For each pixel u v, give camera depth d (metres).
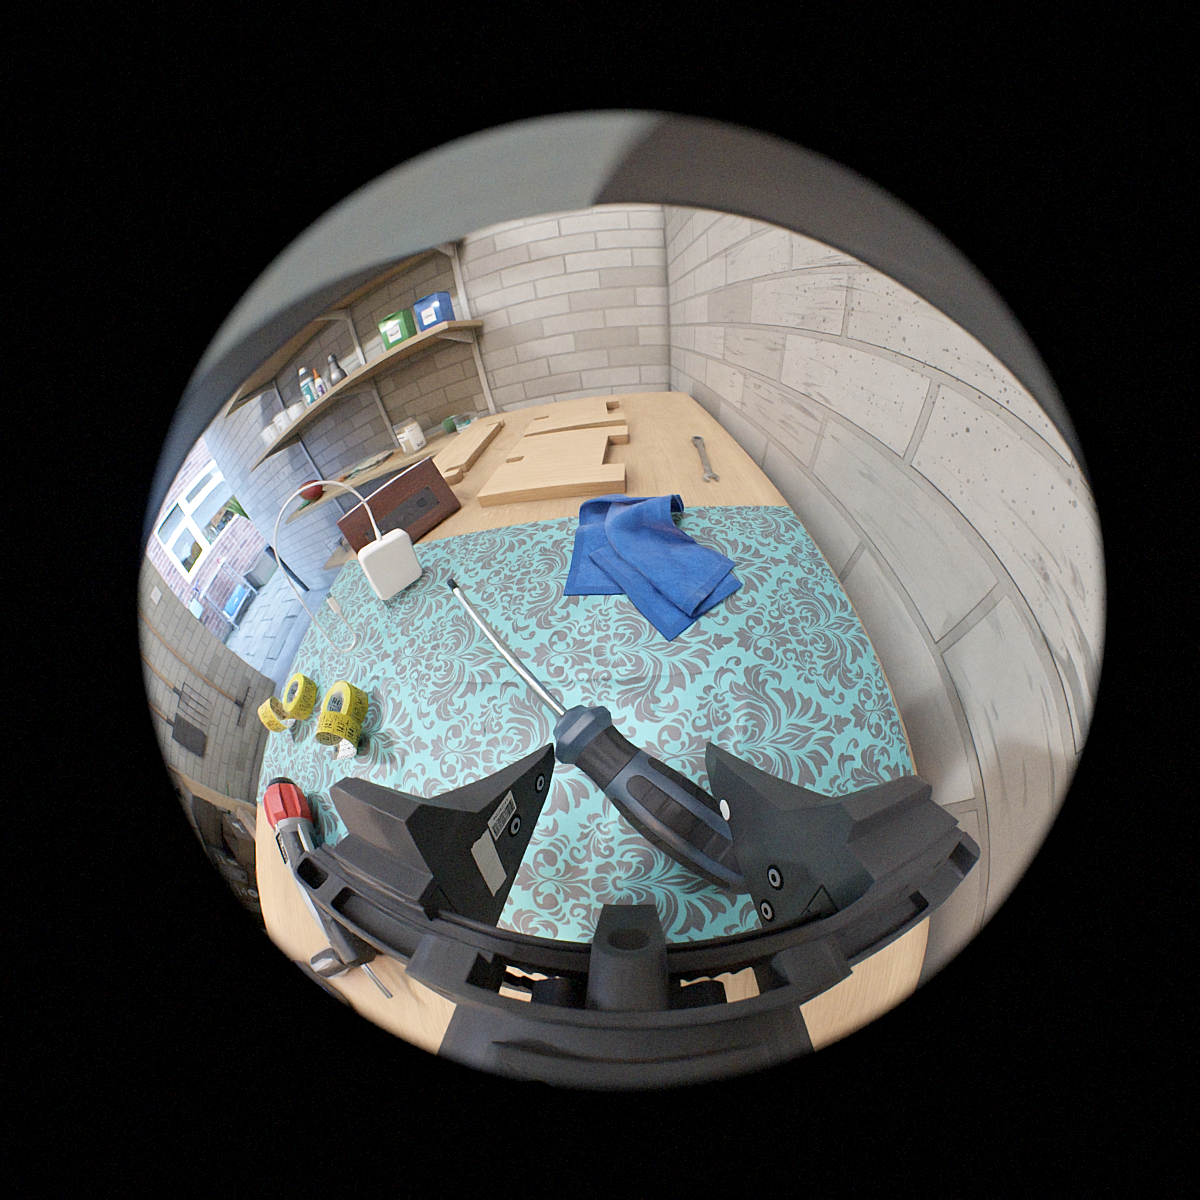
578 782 0.141
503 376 0.818
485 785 0.068
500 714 0.168
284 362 0.371
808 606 0.199
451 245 0.352
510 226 0.358
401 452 0.854
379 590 0.215
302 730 0.149
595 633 0.202
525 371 0.816
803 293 0.150
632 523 0.228
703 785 0.134
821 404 0.203
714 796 0.091
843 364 0.152
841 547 0.224
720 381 0.443
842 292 0.107
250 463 0.650
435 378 0.763
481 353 0.730
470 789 0.065
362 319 0.457
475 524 0.307
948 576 0.107
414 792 0.132
